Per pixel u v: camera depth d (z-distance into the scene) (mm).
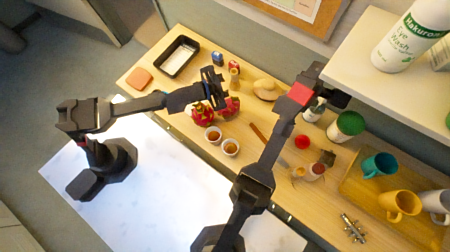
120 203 855
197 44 980
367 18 454
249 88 908
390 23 446
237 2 712
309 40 651
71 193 827
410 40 332
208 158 1274
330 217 713
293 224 1251
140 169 901
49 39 2230
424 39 321
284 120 511
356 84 399
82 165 921
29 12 2263
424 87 389
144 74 942
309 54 696
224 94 715
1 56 2175
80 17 1886
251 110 871
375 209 710
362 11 492
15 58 2158
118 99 1032
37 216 1595
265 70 931
